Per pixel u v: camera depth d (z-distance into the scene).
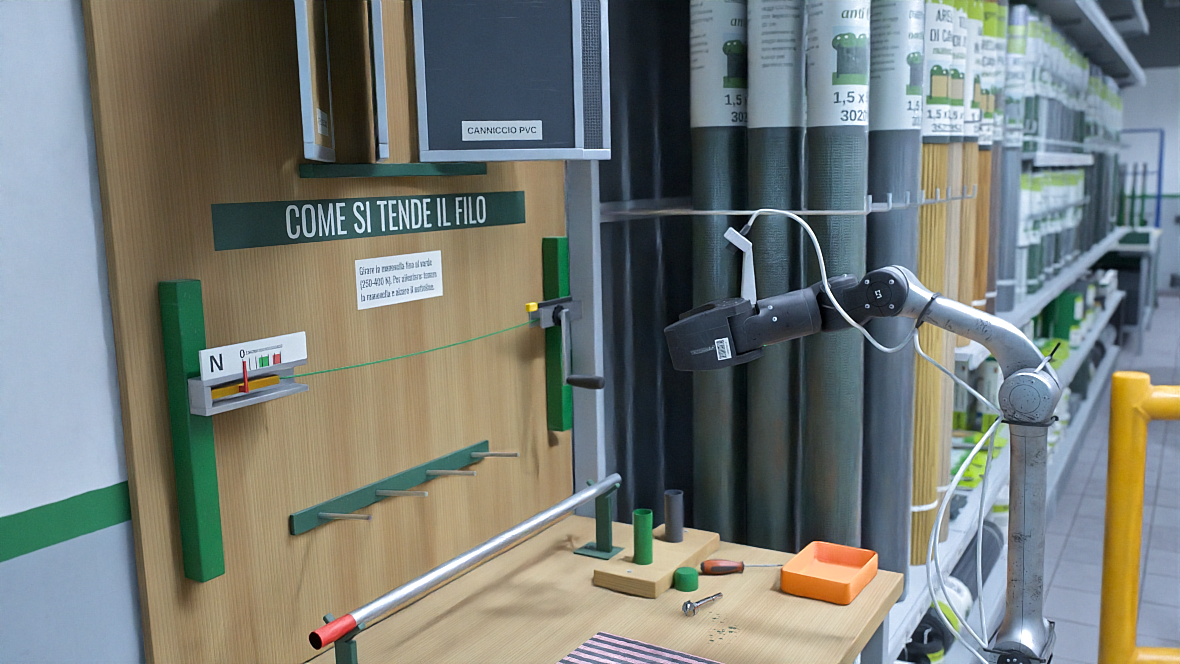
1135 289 8.722
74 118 1.149
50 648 1.163
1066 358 5.064
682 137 2.390
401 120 1.582
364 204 1.523
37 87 1.110
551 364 1.969
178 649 1.287
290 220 1.402
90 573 1.200
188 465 1.248
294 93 1.394
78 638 1.192
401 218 1.596
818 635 1.530
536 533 1.987
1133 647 2.411
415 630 1.577
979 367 3.940
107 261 1.187
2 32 1.074
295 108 1.397
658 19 2.251
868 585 1.710
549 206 1.955
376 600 1.352
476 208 1.759
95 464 1.197
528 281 1.909
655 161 2.280
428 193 1.648
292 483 1.435
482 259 1.783
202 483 1.258
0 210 1.084
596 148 1.765
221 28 1.285
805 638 1.521
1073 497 4.784
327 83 1.400
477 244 1.768
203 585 1.314
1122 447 2.341
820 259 1.370
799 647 1.493
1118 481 2.357
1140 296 8.197
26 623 1.137
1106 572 2.408
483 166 1.723
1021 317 3.347
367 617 1.324
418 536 1.680
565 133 1.660
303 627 1.470
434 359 1.687
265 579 1.403
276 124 1.371
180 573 1.283
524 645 1.519
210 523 1.272
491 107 1.622
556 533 1.992
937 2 2.296
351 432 1.530
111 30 1.157
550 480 2.019
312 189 1.433
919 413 2.447
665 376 2.391
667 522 1.842
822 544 1.803
